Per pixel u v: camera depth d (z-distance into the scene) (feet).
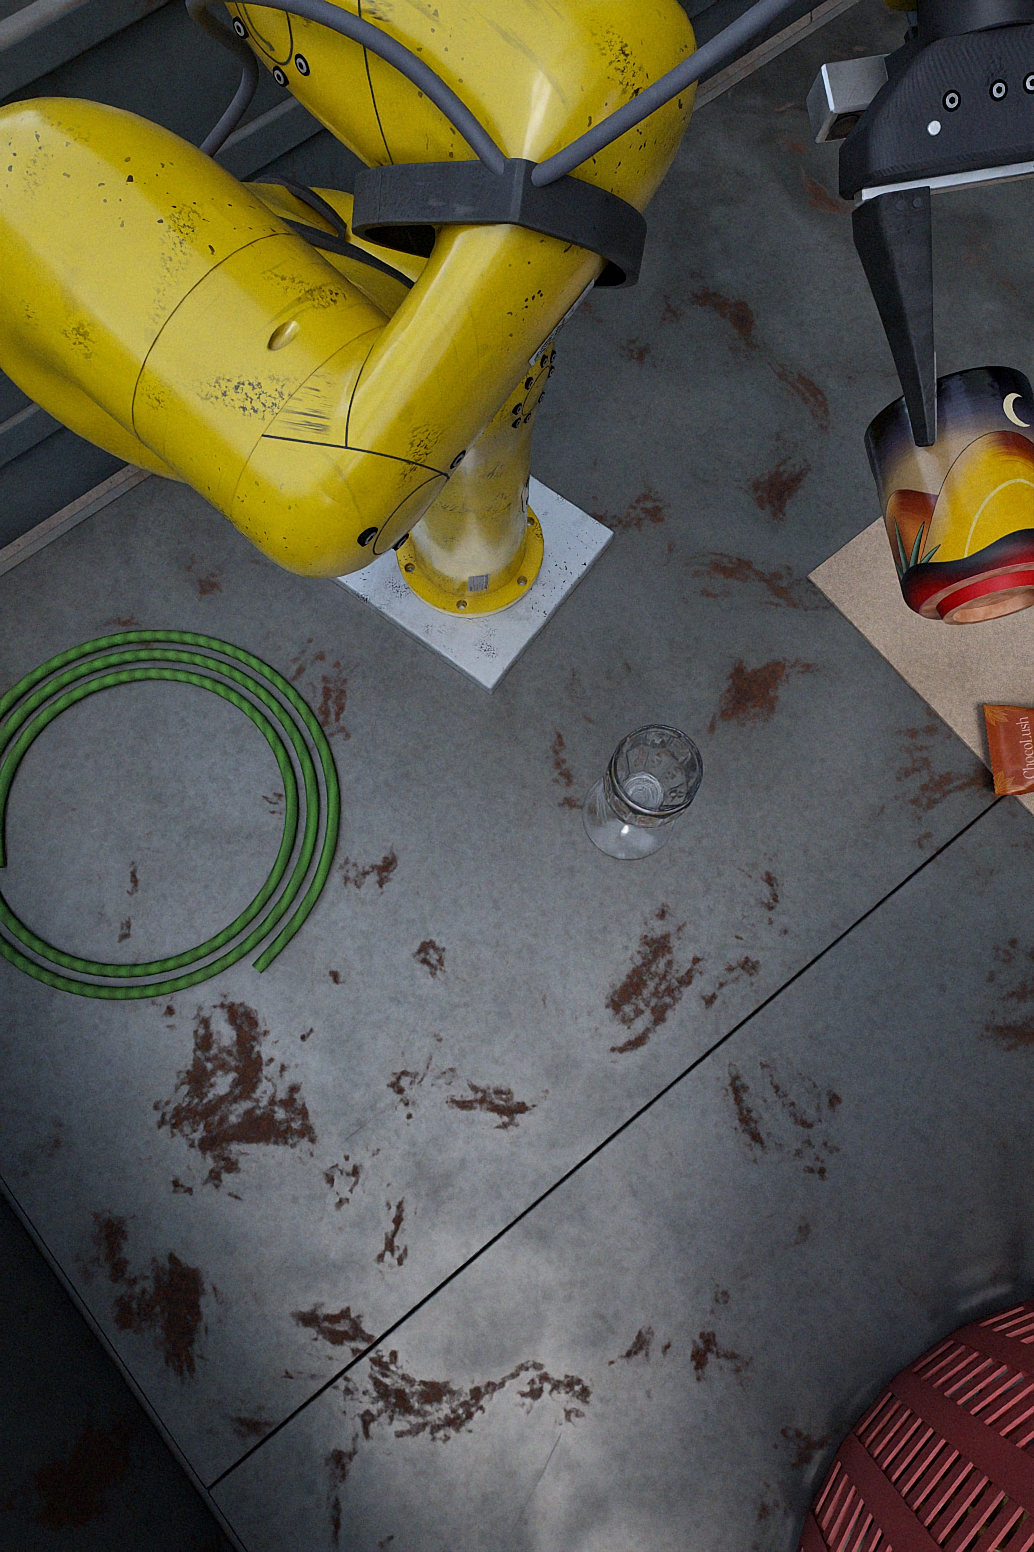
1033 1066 2.582
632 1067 2.561
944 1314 2.443
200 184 0.975
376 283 1.540
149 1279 2.424
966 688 2.800
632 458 2.958
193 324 0.949
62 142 0.947
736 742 2.765
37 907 2.623
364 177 0.924
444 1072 2.549
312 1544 2.304
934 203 3.187
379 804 2.704
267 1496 2.324
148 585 2.835
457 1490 2.335
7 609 2.810
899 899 2.674
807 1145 2.526
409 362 0.908
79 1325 2.351
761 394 3.016
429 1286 2.433
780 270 3.118
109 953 2.600
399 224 0.905
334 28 0.813
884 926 2.657
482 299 0.887
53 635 2.796
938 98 1.392
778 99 3.268
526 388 1.880
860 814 2.725
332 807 2.666
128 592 2.829
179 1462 2.342
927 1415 2.095
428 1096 2.534
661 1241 2.467
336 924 2.628
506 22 0.799
